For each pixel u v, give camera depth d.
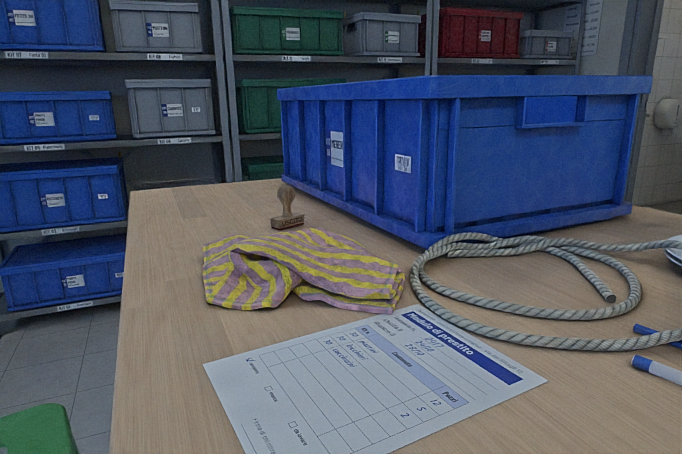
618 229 0.685
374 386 0.324
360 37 2.584
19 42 1.989
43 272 2.260
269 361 0.358
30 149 2.097
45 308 2.287
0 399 1.777
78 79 2.484
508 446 0.267
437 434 0.278
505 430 0.280
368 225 0.734
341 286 0.451
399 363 0.351
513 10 3.422
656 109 4.277
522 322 0.412
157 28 2.212
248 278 0.483
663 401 0.303
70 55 2.068
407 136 0.610
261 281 0.480
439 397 0.311
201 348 0.379
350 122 0.753
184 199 0.956
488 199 0.616
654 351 0.362
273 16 2.385
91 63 2.480
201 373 0.345
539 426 0.283
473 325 0.392
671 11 4.059
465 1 3.140
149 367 0.354
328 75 3.012
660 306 0.437
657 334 0.359
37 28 1.991
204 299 0.473
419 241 0.592
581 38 3.169
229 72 2.342
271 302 0.443
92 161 2.473
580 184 0.685
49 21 2.012
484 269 0.539
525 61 3.040
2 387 1.852
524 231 0.639
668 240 0.521
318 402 0.308
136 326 0.419
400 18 2.633
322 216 0.796
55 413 0.996
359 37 2.616
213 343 0.387
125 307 0.458
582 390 0.316
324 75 3.002
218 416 0.297
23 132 2.088
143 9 2.162
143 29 2.195
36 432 0.939
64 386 1.850
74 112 2.152
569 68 3.342
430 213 0.586
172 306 0.458
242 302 0.454
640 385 0.320
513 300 0.456
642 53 2.922
